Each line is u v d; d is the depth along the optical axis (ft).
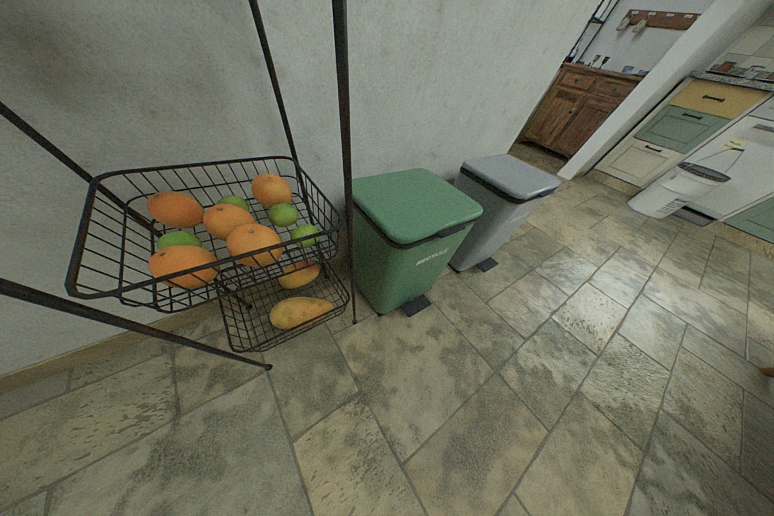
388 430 1.897
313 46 1.164
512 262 3.705
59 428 1.618
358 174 2.012
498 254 3.796
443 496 1.671
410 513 1.586
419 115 1.879
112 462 1.544
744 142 4.839
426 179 1.923
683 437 2.212
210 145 1.248
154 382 1.886
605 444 2.067
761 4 4.325
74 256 0.709
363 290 2.636
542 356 2.594
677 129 5.491
